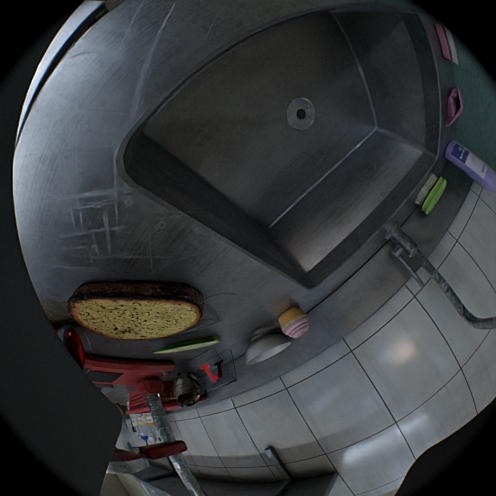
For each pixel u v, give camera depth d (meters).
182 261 0.154
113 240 0.111
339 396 0.315
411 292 0.312
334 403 0.312
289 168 0.373
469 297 0.198
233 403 0.456
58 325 0.130
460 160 0.199
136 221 0.111
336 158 0.400
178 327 0.190
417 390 0.204
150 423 0.473
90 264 0.112
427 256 0.299
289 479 0.218
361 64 0.210
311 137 0.335
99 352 0.201
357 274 0.400
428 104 0.154
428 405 0.161
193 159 0.282
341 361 0.354
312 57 0.200
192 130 0.246
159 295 0.145
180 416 0.537
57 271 0.098
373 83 0.238
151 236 0.124
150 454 0.145
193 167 0.292
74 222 0.087
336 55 0.198
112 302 0.123
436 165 0.259
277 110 0.270
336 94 0.271
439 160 0.252
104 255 0.114
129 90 0.056
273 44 0.170
